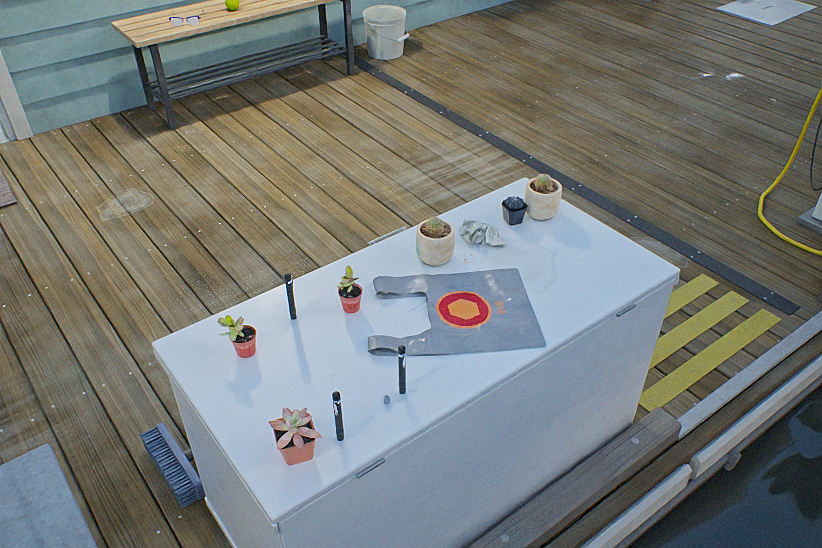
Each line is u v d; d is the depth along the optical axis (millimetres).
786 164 3057
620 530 1898
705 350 2340
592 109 3675
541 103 3731
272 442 1323
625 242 1795
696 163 3257
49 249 2770
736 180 3144
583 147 3374
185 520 1872
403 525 1509
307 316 1587
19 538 504
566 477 1887
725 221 2908
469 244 1790
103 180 3161
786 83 3893
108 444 2061
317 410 1381
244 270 2669
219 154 3330
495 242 1783
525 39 4407
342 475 1269
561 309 1603
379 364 1474
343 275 1697
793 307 2501
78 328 2431
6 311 2499
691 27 4530
